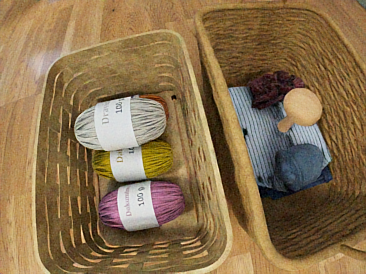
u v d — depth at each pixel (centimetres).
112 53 33.5
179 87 41.1
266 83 36.7
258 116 35.5
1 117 48.1
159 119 29.6
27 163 42.0
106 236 34.8
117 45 31.9
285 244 20.8
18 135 45.2
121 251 30.4
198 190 37.7
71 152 33.3
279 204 34.9
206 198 29.9
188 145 40.7
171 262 22.3
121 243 34.2
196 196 36.8
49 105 29.4
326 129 34.7
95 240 32.5
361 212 20.9
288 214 34.0
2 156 43.2
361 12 57.9
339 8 58.2
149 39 32.2
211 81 28.1
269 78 35.6
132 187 31.7
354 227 18.2
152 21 56.8
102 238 35.1
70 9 65.2
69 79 35.2
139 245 34.4
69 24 60.9
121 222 29.6
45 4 70.5
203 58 28.8
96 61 34.1
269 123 35.7
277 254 15.8
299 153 26.1
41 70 53.3
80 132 28.5
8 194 39.2
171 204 30.3
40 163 24.8
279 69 45.0
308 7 29.1
